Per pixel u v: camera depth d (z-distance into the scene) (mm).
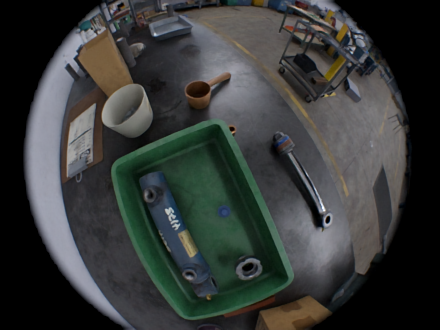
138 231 199
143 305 167
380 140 1459
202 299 188
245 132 301
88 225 219
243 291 187
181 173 267
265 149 292
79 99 330
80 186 246
